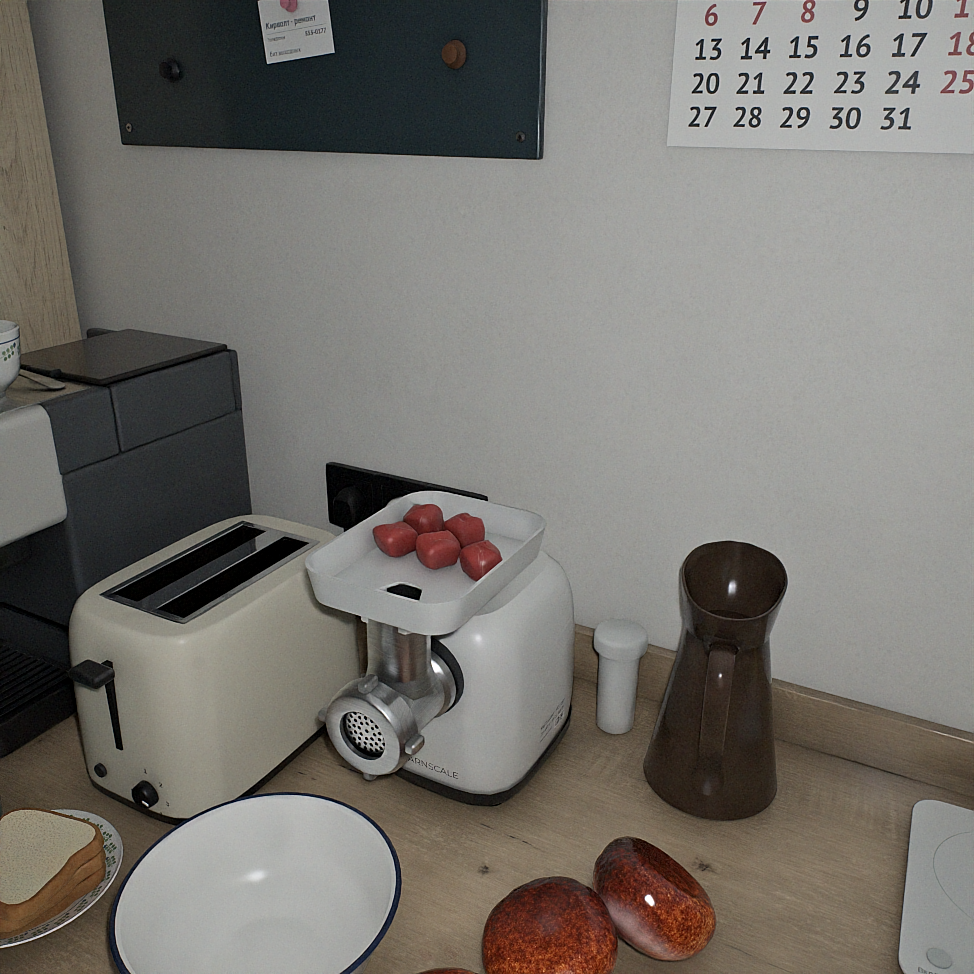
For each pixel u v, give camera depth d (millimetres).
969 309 741
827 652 898
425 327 996
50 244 1171
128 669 762
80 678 748
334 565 758
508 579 750
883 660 874
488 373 977
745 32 749
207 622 772
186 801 794
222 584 860
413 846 795
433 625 674
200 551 905
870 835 812
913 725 863
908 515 818
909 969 665
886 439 805
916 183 729
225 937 703
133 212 1146
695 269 835
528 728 830
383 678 731
